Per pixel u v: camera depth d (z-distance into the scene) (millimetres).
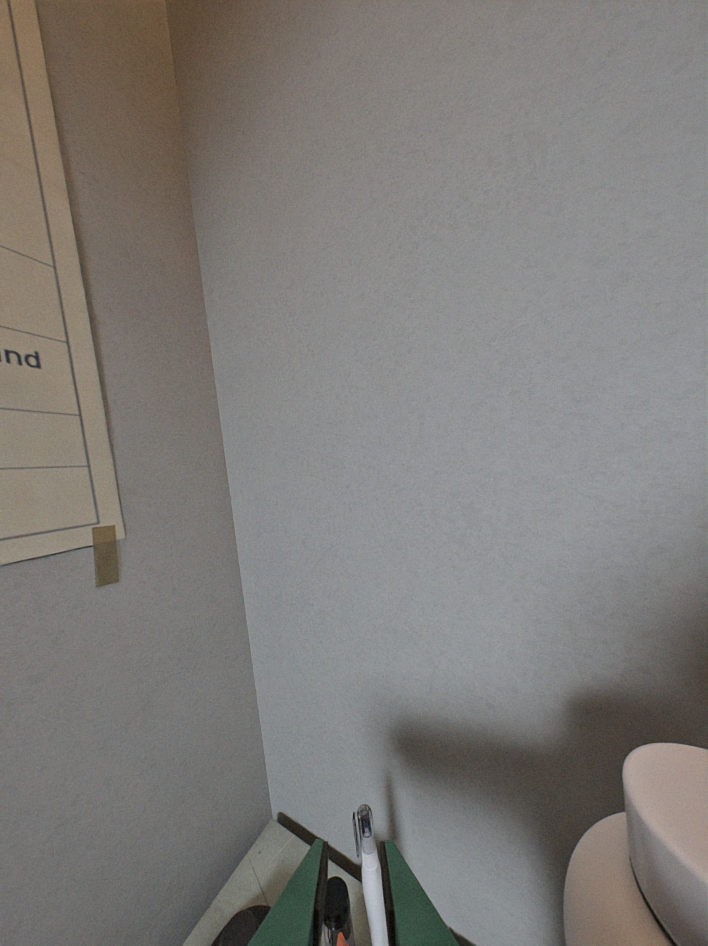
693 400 150
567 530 182
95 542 239
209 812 298
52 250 231
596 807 186
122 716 245
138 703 255
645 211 153
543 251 176
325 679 298
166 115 327
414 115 208
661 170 149
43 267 226
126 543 258
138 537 266
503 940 225
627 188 155
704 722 157
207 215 331
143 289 289
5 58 218
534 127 173
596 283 165
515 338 187
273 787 357
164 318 305
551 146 170
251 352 313
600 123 159
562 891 200
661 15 144
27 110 226
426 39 200
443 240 205
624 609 171
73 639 223
